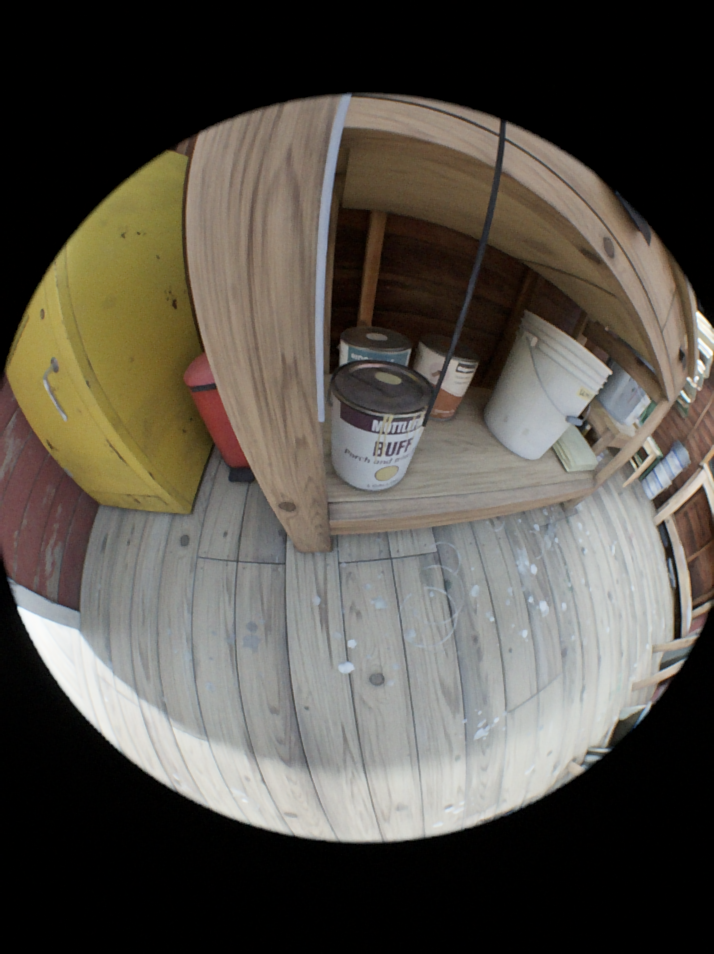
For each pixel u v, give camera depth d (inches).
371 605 18.79
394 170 3.09
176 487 18.38
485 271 18.64
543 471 20.50
